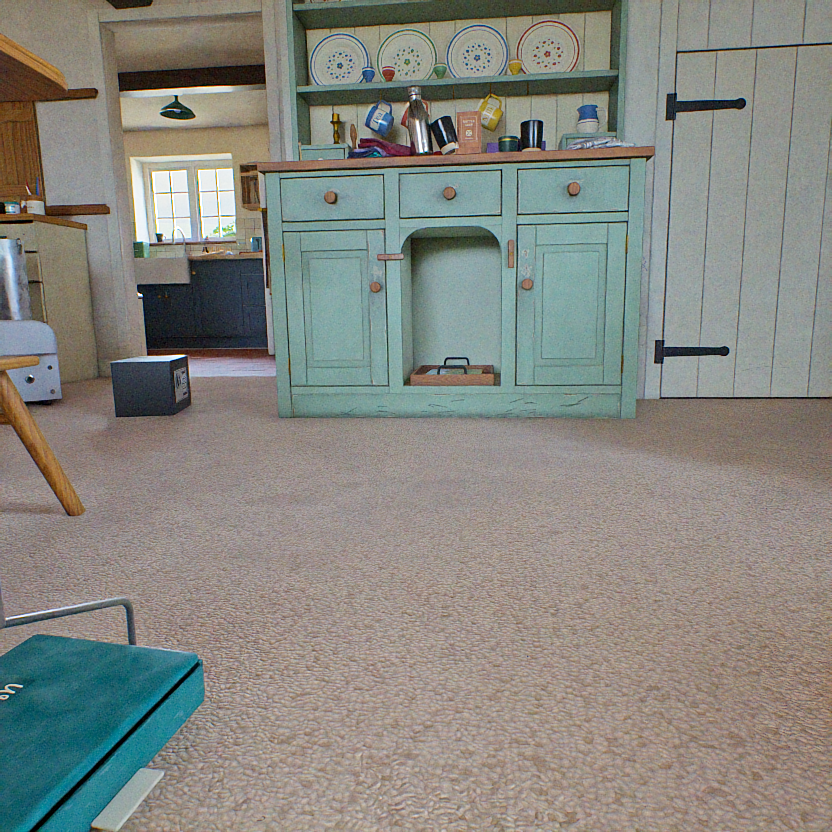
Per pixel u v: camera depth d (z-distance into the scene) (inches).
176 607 33.21
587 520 45.47
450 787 20.49
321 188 83.75
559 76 88.40
